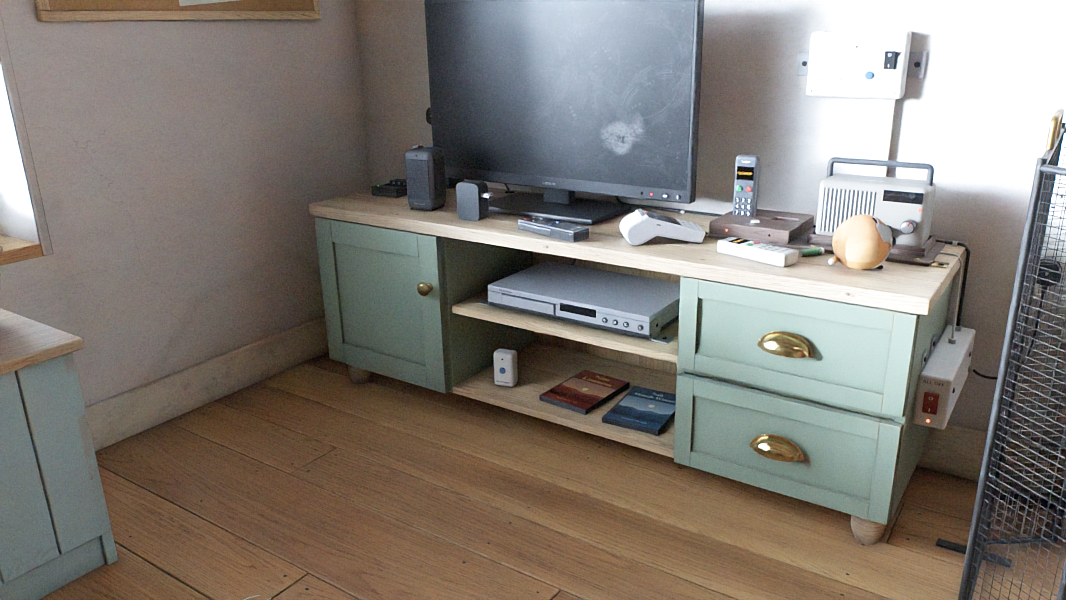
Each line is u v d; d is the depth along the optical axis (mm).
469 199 1895
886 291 1363
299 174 2345
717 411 1617
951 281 1642
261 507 1718
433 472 1840
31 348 1353
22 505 1385
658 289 1884
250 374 2299
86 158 1841
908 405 1425
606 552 1549
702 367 1600
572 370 2122
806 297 1443
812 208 1812
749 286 1509
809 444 1524
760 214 1762
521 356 2218
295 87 2283
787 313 1478
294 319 2419
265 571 1514
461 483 1793
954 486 1744
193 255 2106
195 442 1995
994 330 1670
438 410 2136
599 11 1772
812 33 1677
